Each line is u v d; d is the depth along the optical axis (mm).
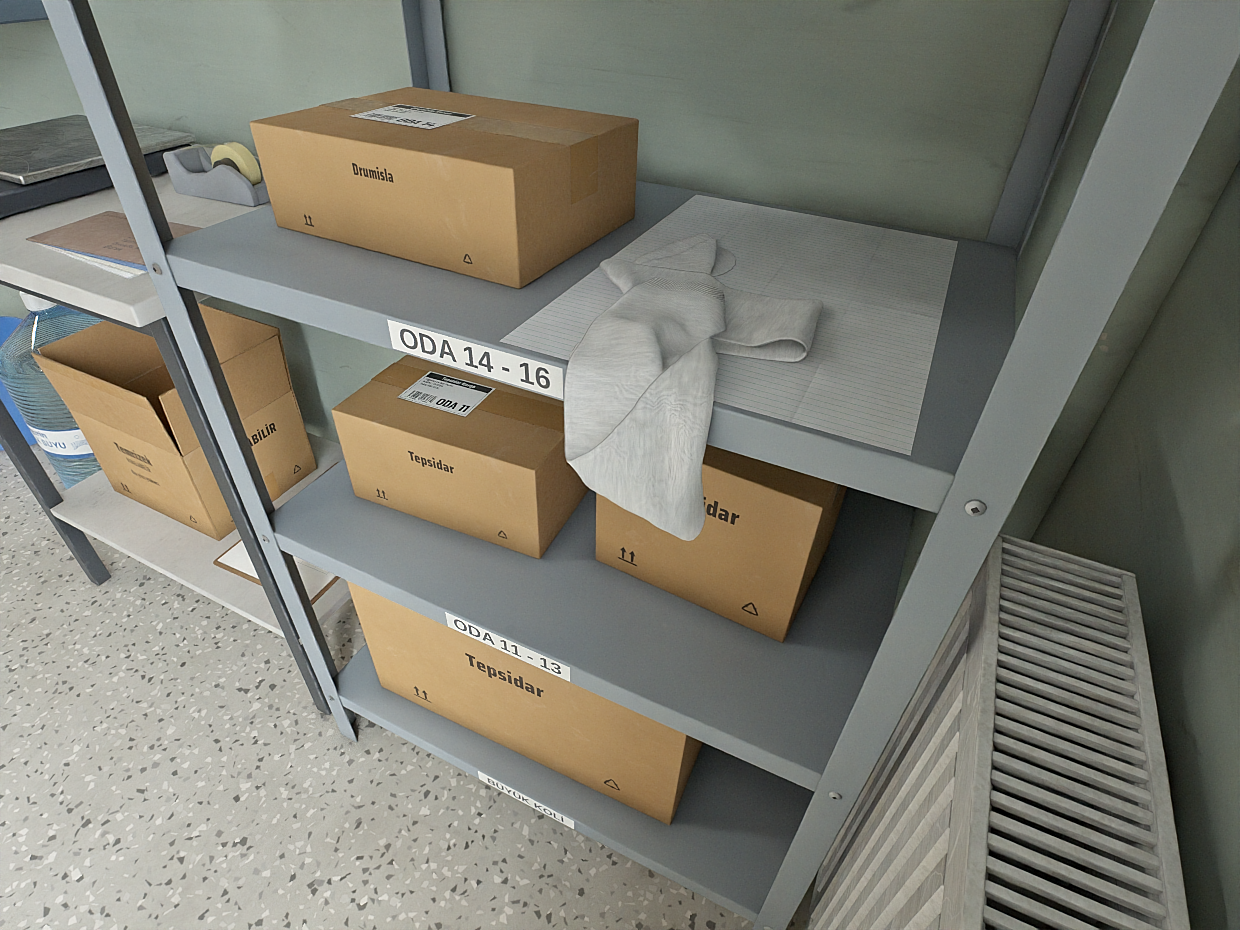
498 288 580
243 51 1024
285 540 840
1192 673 429
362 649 1134
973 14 627
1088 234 299
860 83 699
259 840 1019
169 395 1034
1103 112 624
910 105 690
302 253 630
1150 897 325
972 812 350
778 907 798
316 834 1029
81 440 1474
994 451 374
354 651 1294
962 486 395
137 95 1179
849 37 681
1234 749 365
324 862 998
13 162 891
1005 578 484
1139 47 258
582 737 886
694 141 806
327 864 996
